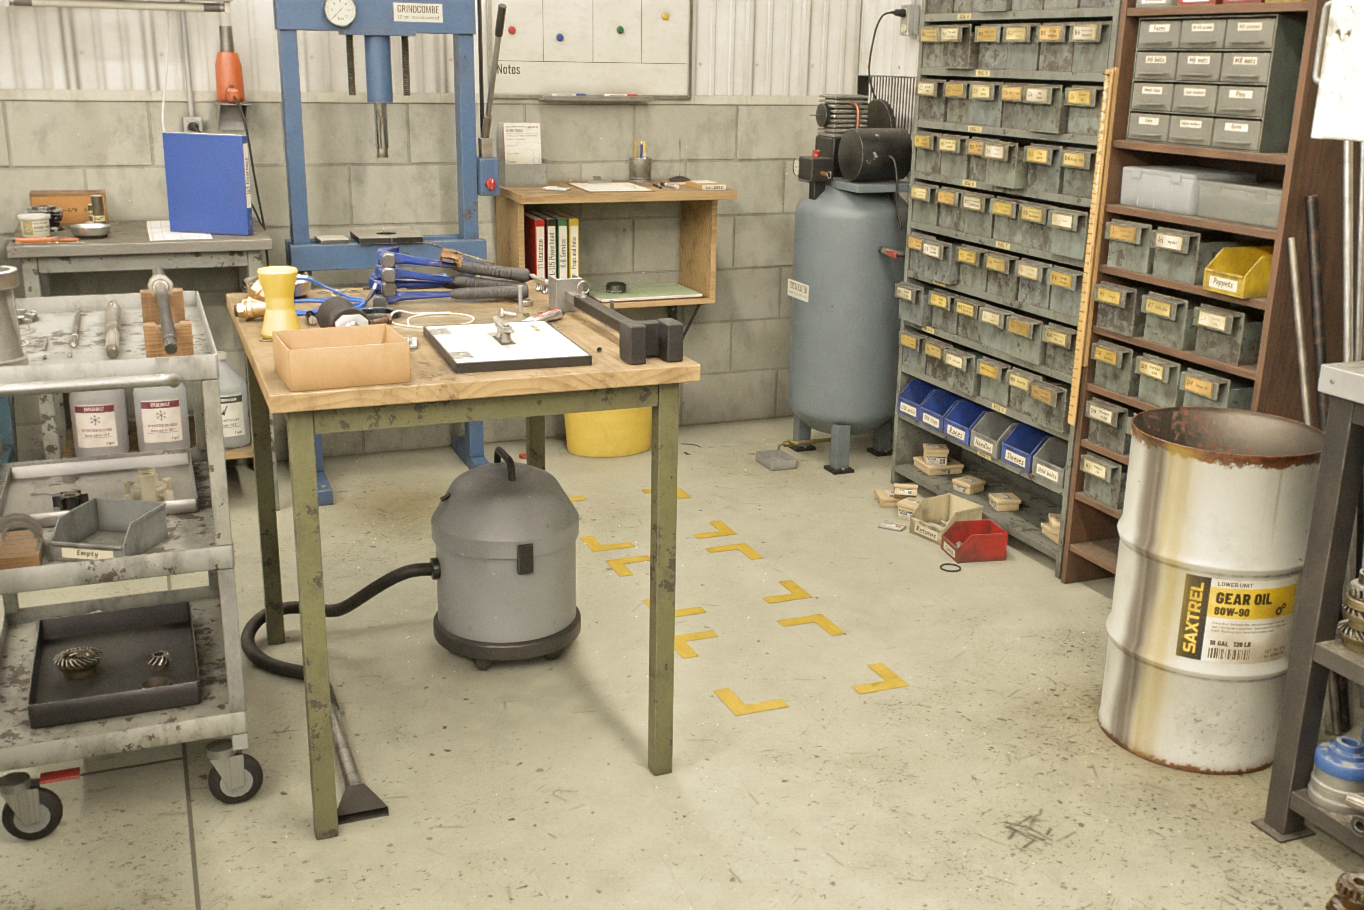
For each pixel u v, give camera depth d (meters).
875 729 2.917
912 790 2.677
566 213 4.857
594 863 2.417
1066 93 3.538
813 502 4.392
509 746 2.817
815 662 3.233
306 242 4.237
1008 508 4.126
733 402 5.315
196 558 2.404
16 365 2.264
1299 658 2.460
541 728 2.894
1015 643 3.360
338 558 3.834
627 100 4.750
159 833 2.486
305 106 4.431
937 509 4.170
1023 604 3.602
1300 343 2.920
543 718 2.937
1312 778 2.483
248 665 3.163
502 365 2.386
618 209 4.926
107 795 2.608
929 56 4.157
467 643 3.101
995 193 4.247
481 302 3.028
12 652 2.818
